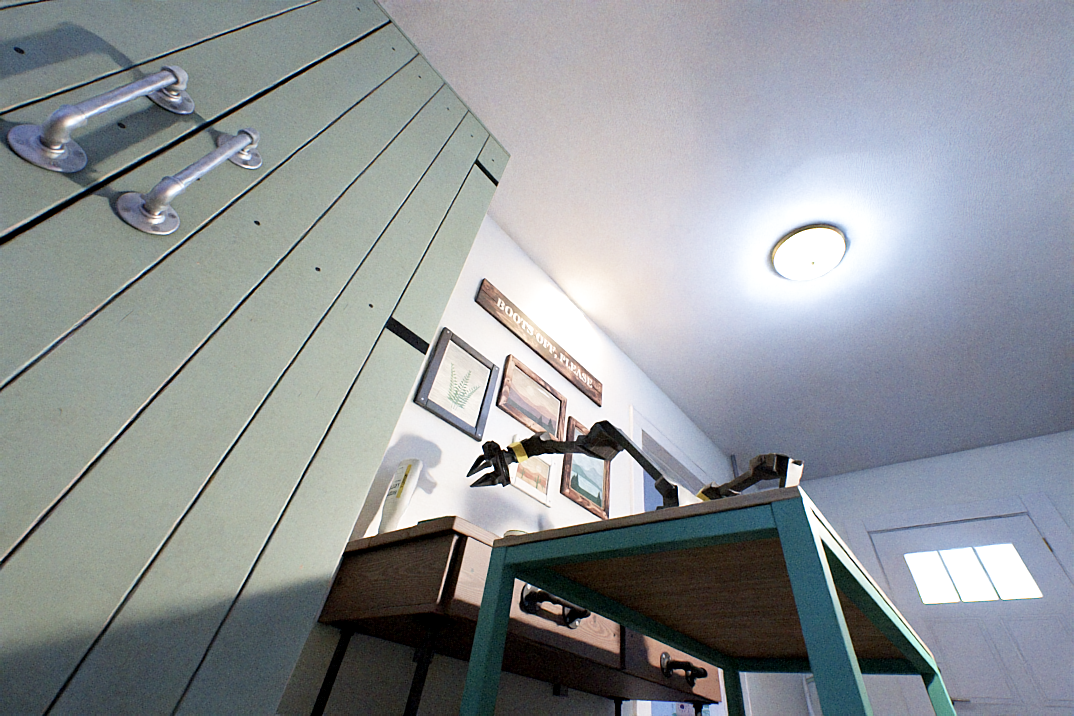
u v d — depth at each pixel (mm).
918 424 3235
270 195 774
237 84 810
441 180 1197
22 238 504
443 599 832
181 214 647
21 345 471
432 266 1032
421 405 1479
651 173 2059
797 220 2160
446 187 1203
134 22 705
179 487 526
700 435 3511
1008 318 2464
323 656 1004
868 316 2550
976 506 3167
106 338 528
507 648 1025
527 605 949
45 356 482
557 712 1438
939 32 1580
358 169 967
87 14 654
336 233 853
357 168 966
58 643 415
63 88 594
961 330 2559
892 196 2028
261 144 800
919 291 2391
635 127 1917
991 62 1629
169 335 578
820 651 421
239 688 499
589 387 2393
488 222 2281
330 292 791
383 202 987
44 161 543
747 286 2478
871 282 2379
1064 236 2087
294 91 911
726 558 685
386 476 1295
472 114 1491
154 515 500
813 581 458
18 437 445
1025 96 1696
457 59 1793
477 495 1530
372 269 888
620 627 1190
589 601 856
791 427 3416
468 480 1525
